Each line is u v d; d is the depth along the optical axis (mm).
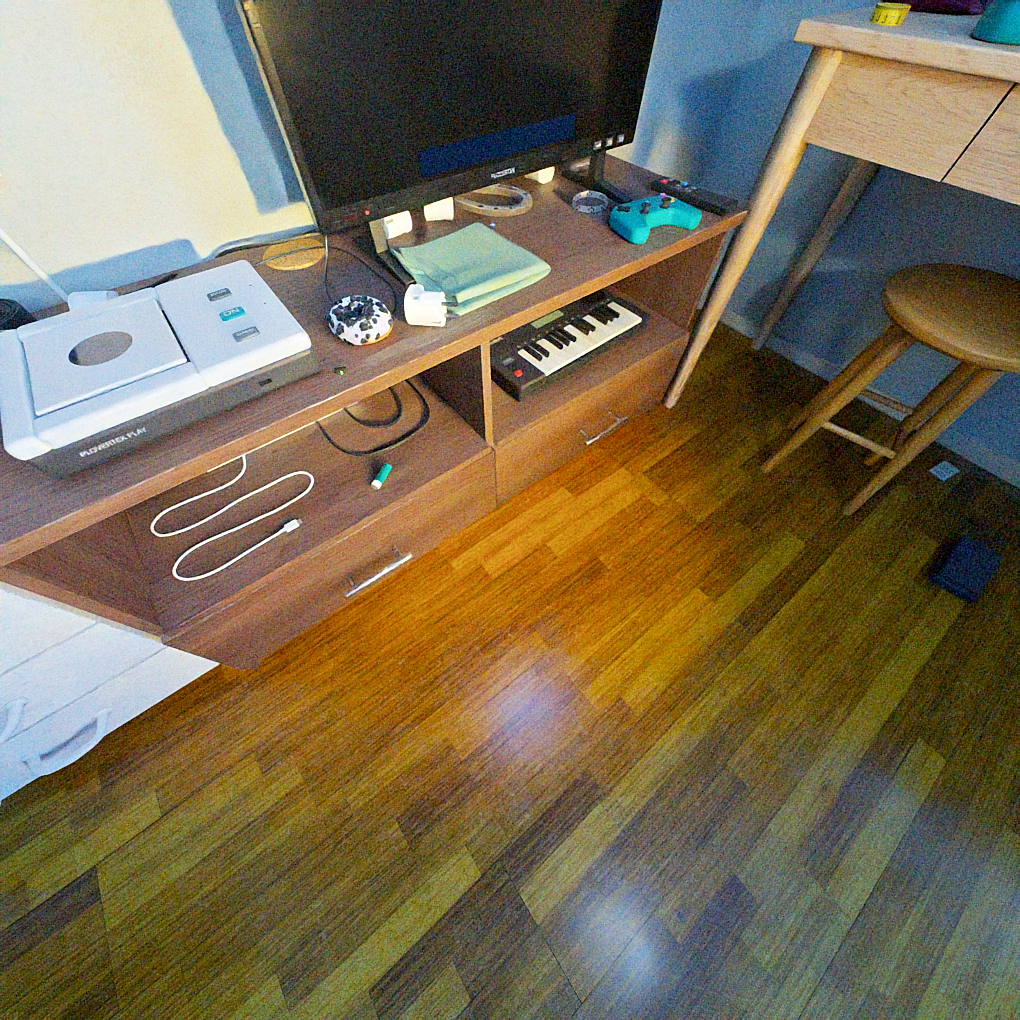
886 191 960
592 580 891
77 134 494
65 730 606
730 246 828
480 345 574
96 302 501
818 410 896
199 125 550
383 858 634
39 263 545
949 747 719
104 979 562
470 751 713
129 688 631
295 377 460
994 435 1028
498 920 596
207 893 611
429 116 531
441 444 743
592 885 618
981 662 799
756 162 1128
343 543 662
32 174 494
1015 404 971
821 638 824
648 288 962
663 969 570
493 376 819
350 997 554
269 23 397
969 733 732
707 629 833
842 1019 545
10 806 667
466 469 741
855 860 635
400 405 791
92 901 605
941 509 997
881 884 620
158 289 480
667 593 875
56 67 455
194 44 503
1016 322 666
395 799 675
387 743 719
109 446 391
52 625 476
